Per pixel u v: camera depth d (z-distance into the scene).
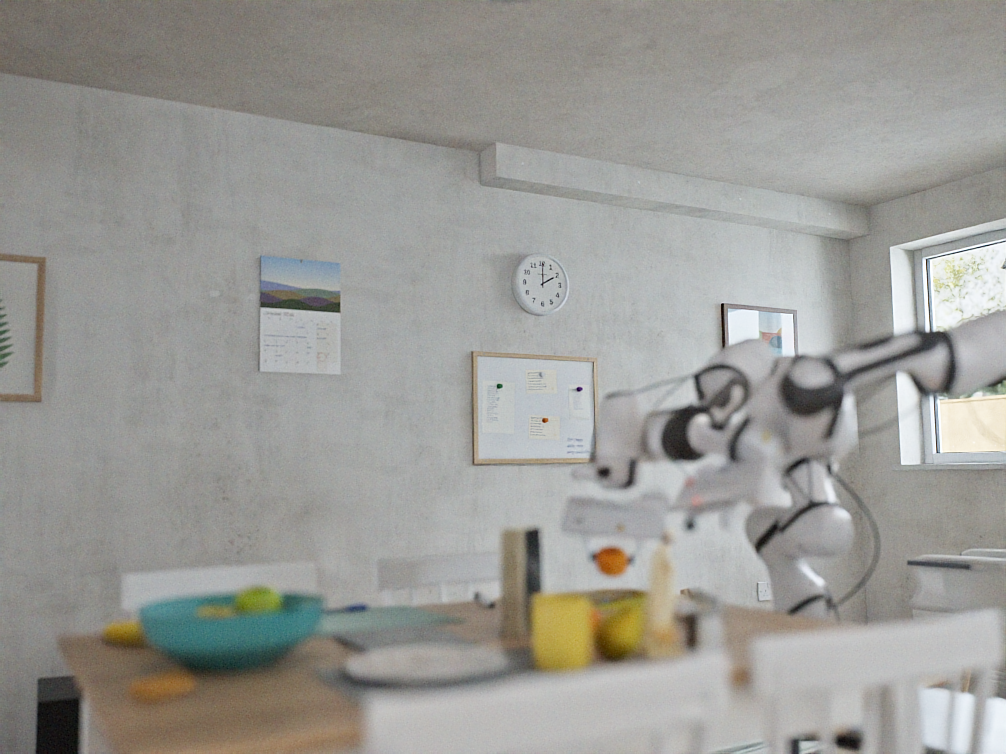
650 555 4.209
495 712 0.852
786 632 1.597
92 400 3.168
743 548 4.470
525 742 0.865
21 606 3.016
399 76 3.197
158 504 3.240
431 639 1.531
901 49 3.047
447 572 2.248
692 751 1.002
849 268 4.983
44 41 2.903
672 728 0.958
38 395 3.072
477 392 3.847
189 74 3.157
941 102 3.496
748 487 1.457
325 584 3.494
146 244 3.294
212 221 3.410
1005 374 1.527
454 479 3.782
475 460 3.816
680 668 0.971
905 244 4.721
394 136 3.765
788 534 2.041
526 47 2.993
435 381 3.779
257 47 2.965
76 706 2.650
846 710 1.431
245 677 1.303
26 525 3.043
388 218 3.742
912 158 4.128
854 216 4.830
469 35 2.905
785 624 1.679
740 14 2.796
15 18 2.755
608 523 1.799
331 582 3.506
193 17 2.765
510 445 3.907
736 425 1.566
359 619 1.785
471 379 3.857
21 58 3.018
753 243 4.669
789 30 2.903
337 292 3.607
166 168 3.349
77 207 3.198
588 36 2.923
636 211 4.337
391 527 3.637
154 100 3.349
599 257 4.216
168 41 2.915
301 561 3.459
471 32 2.885
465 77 3.213
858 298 4.933
